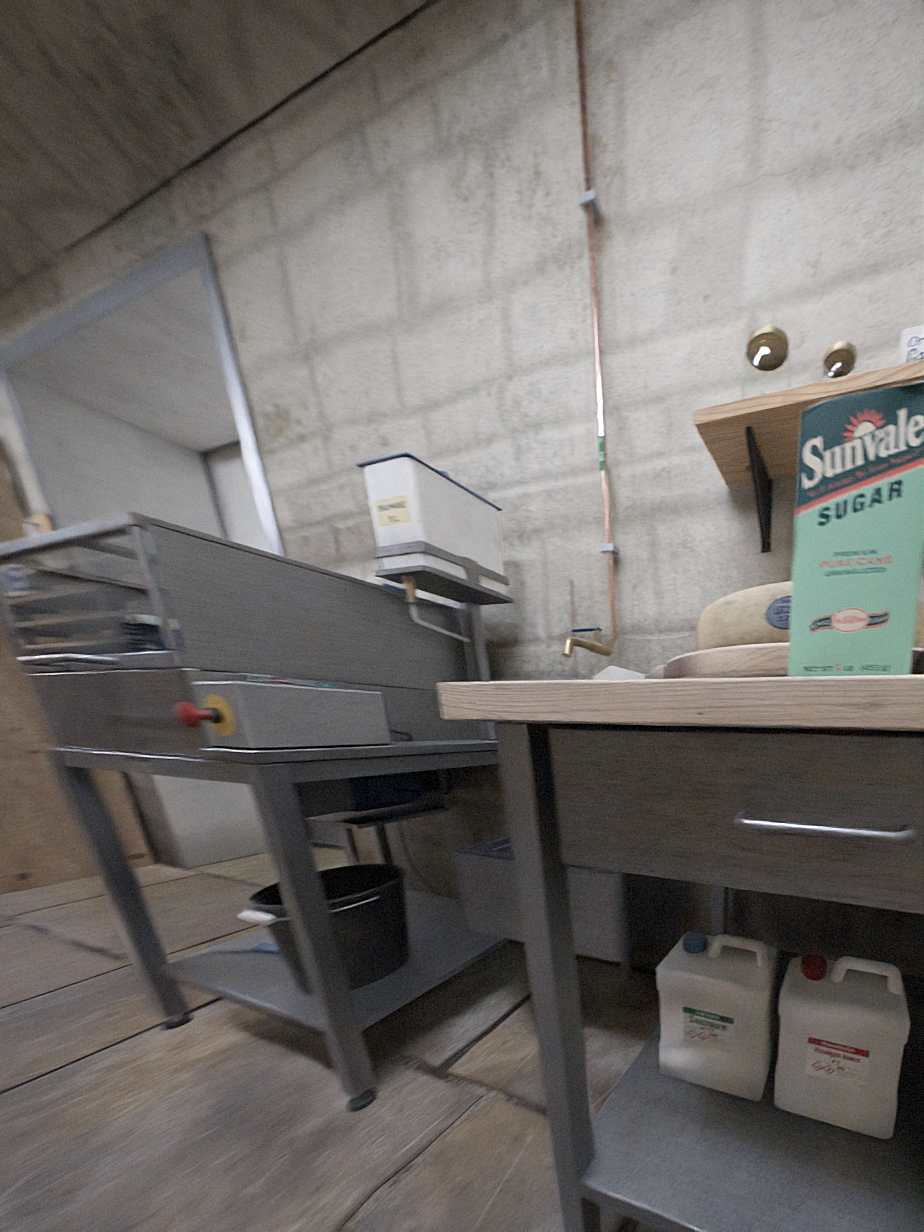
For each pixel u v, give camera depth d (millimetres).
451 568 905
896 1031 543
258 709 644
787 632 386
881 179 720
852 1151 584
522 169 884
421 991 952
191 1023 1061
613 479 989
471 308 990
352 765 769
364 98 949
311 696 705
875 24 679
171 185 1161
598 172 843
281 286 1135
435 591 985
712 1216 503
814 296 788
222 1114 821
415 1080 906
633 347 906
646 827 373
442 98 899
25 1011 1091
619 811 377
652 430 936
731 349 852
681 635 1031
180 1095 860
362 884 1074
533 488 1058
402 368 1085
